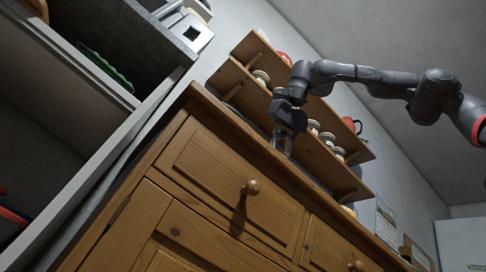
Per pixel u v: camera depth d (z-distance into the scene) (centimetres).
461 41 157.4
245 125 55.0
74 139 65.5
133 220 36.6
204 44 72.2
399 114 215.7
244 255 45.3
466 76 171.1
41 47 40.6
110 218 34.8
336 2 172.5
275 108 87.5
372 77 82.8
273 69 134.3
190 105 51.5
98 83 40.4
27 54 44.0
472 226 197.5
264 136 127.6
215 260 41.7
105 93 42.7
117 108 43.2
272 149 57.1
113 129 51.6
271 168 58.2
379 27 172.8
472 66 165.1
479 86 172.3
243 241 46.4
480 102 68.3
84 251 31.2
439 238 210.6
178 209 41.6
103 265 31.9
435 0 147.6
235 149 54.2
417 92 80.3
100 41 56.1
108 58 59.3
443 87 72.2
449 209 268.2
